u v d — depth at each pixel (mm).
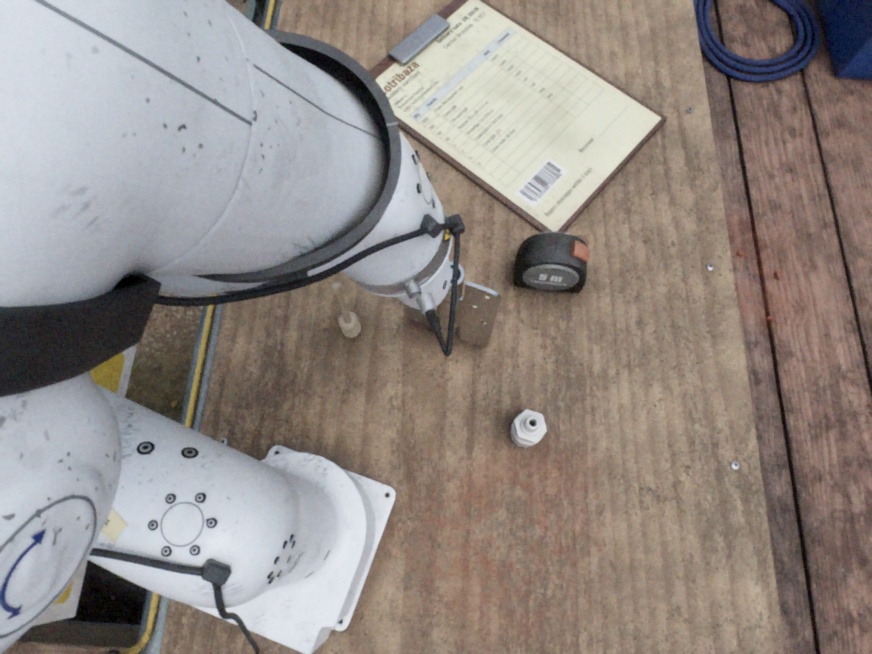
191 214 124
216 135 119
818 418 1376
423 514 540
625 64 726
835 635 1215
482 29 739
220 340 599
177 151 109
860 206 1579
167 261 137
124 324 127
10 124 81
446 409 574
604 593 516
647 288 619
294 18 752
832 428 1368
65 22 84
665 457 558
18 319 92
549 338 600
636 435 565
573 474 552
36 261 92
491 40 732
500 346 597
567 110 694
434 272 370
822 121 1678
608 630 506
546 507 542
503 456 558
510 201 651
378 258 317
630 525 536
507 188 656
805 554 1276
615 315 609
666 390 581
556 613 511
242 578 275
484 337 565
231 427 568
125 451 284
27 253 90
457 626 507
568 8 758
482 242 638
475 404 576
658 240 639
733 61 1732
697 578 521
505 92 703
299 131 157
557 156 671
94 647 1042
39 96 83
